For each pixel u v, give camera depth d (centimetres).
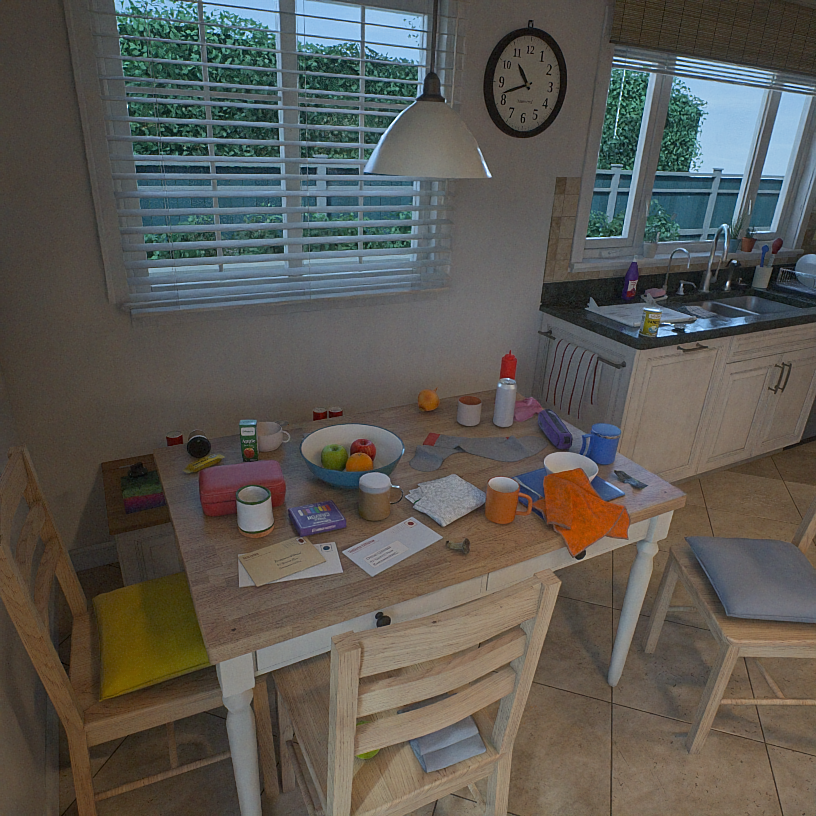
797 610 160.4
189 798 158.9
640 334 255.1
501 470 174.7
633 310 289.2
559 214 281.8
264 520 139.8
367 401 273.2
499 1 230.4
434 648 94.8
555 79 252.8
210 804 157.7
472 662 103.1
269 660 122.7
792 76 330.8
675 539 275.1
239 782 131.9
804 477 333.0
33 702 155.8
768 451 336.8
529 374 313.8
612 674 196.1
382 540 141.6
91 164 187.4
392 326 264.2
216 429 244.2
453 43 226.6
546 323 299.6
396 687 97.7
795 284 367.2
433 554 138.1
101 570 239.5
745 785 168.2
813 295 335.7
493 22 232.5
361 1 211.9
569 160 274.0
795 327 301.9
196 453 172.0
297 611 119.8
